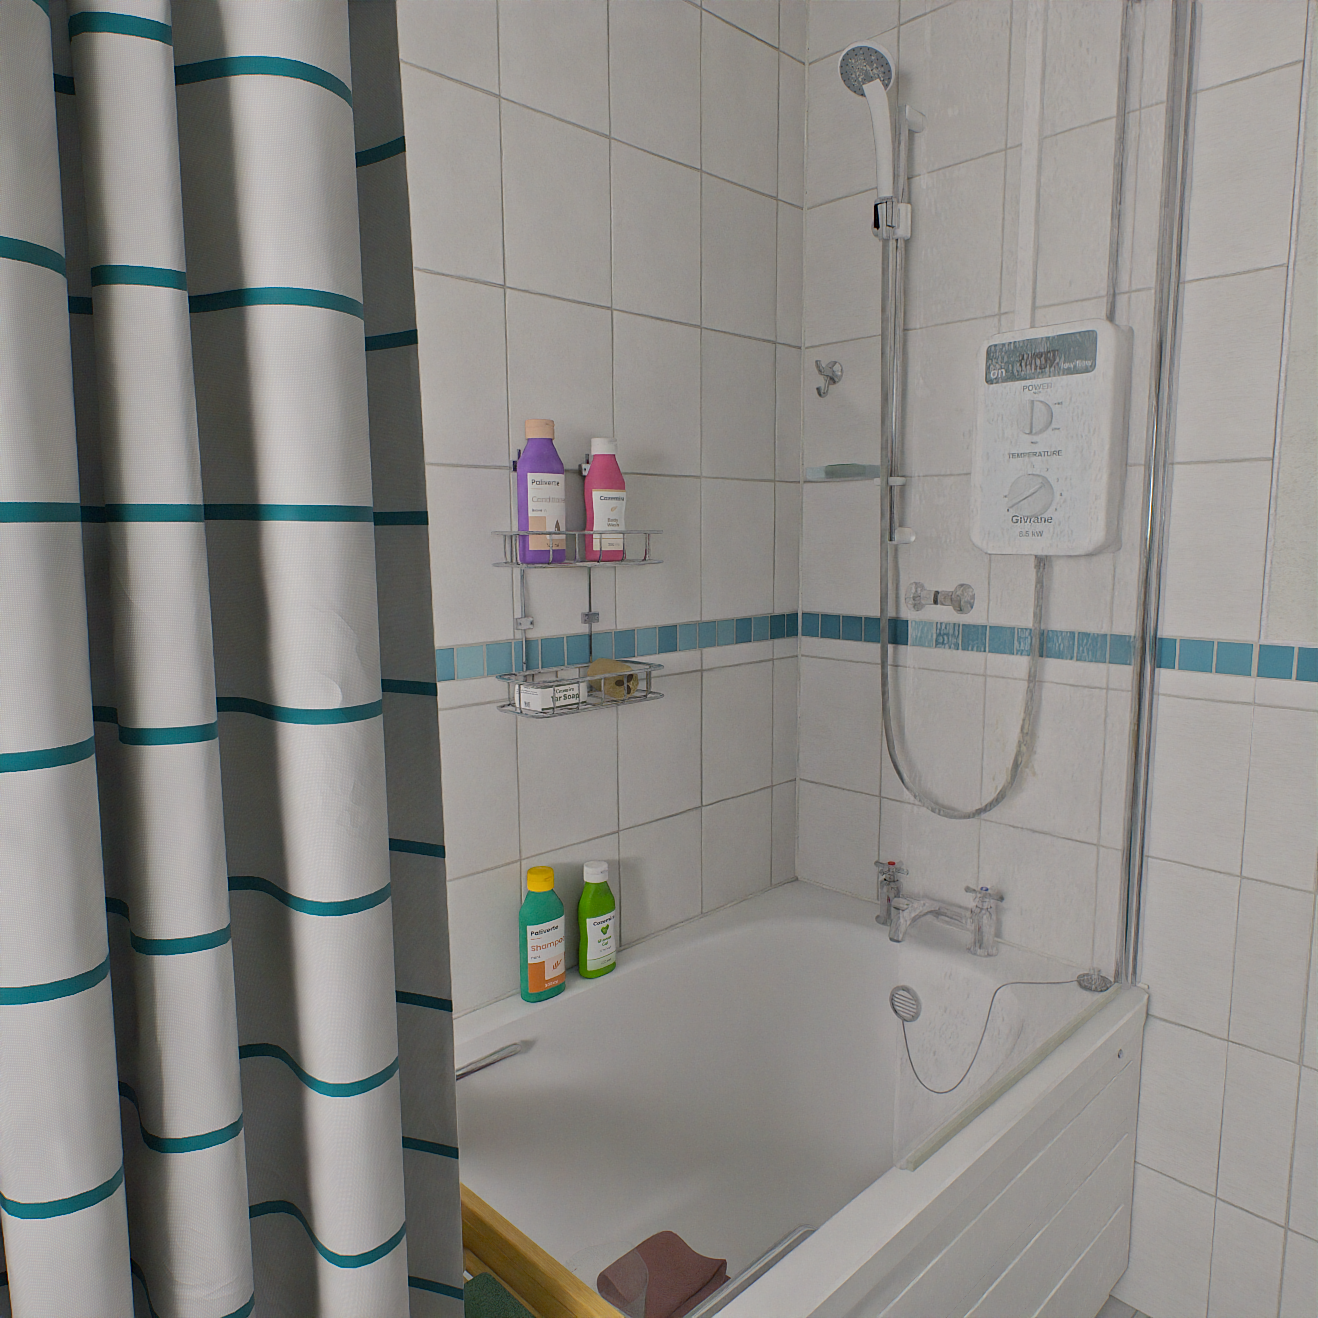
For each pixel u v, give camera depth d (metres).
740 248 1.708
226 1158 0.569
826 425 1.834
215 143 0.538
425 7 1.254
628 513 1.580
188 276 0.562
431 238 1.290
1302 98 1.256
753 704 1.849
